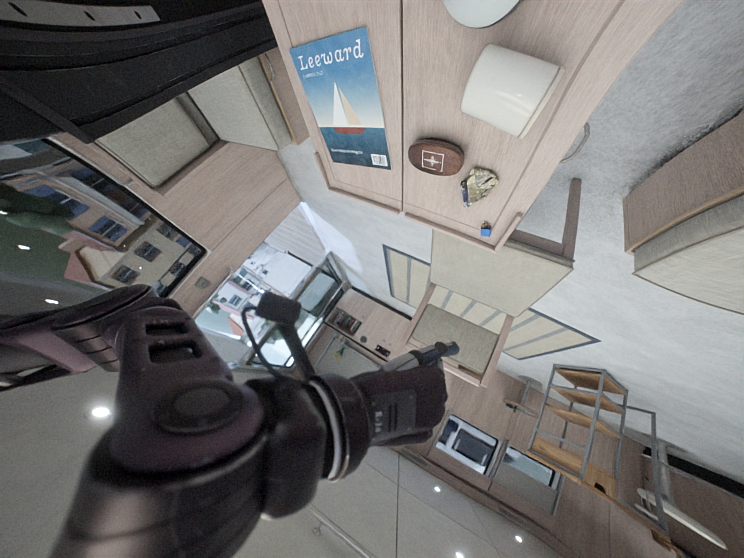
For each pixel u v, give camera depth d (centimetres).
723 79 38.7
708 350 87.8
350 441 10.2
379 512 132.1
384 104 37.8
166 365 10.0
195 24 29.9
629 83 43.0
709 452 171.3
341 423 10.6
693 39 37.0
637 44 17.5
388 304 351.2
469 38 23.3
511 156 33.9
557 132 26.9
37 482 54.9
